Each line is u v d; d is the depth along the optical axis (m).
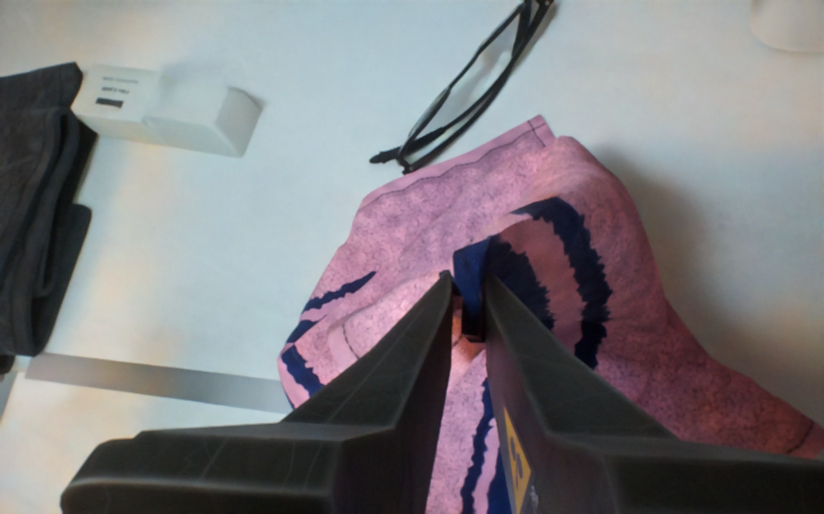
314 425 0.071
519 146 0.281
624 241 0.164
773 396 0.207
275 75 0.340
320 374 0.243
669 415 0.214
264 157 0.321
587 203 0.145
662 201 0.259
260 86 0.340
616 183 0.180
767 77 0.267
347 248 0.275
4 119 0.337
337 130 0.315
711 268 0.244
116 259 0.321
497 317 0.101
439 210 0.278
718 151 0.261
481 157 0.284
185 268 0.308
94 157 0.353
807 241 0.239
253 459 0.051
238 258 0.302
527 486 0.082
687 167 0.261
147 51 0.374
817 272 0.234
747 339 0.231
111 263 0.321
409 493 0.085
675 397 0.215
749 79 0.269
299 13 0.353
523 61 0.302
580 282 0.160
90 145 0.354
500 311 0.103
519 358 0.087
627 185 0.265
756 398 0.206
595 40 0.296
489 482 0.221
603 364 0.219
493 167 0.257
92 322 0.311
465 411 0.233
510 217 0.125
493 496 0.218
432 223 0.268
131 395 0.290
